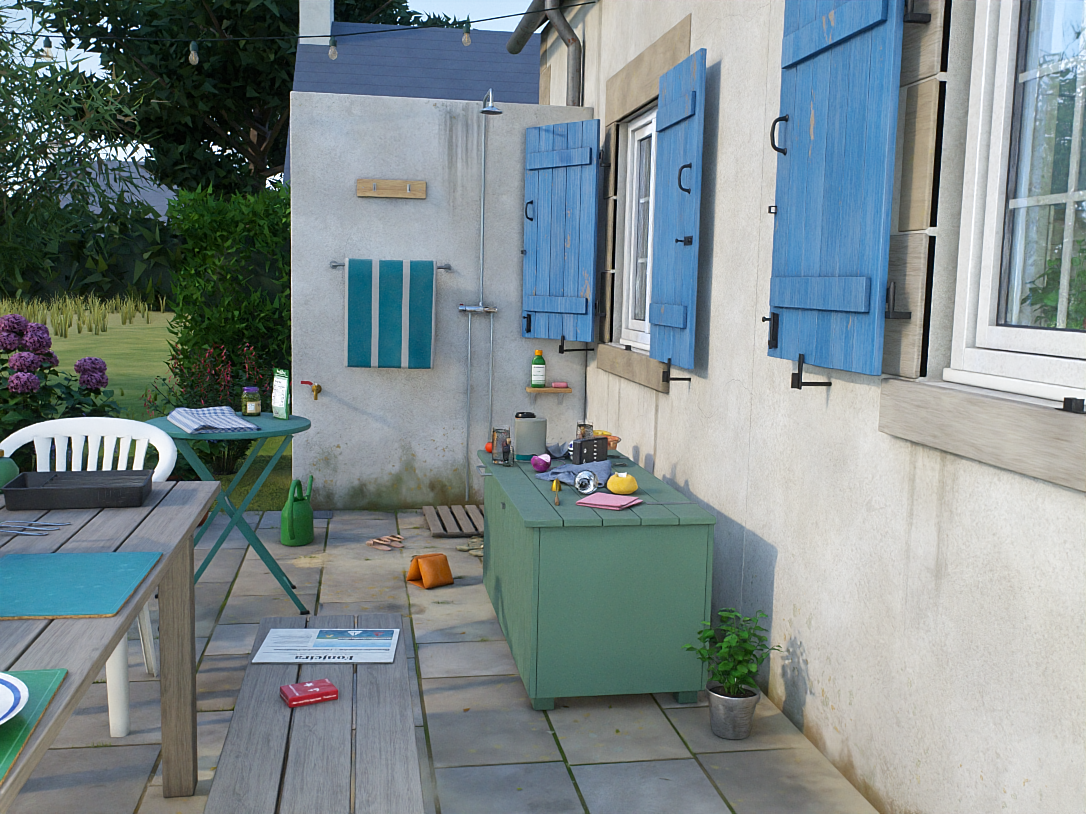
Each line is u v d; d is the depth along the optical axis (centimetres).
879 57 235.7
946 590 222.3
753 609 331.8
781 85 289.8
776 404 313.8
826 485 279.9
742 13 342.7
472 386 570.4
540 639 300.6
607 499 318.9
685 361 375.5
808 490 291.1
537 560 297.7
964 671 215.6
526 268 562.7
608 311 527.2
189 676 247.3
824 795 259.0
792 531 301.9
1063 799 185.1
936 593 226.2
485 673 334.4
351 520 541.7
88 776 259.9
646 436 457.1
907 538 238.3
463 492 576.8
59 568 177.7
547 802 252.3
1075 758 182.0
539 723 297.4
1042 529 191.0
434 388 567.0
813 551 287.8
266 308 837.5
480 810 247.7
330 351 555.1
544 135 545.9
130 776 260.4
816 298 264.0
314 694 196.5
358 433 563.0
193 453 400.0
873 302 238.2
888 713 246.7
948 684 221.5
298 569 448.5
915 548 234.8
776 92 314.3
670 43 420.8
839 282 251.4
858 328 245.3
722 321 361.0
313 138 540.3
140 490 227.9
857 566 262.3
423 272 547.9
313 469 561.2
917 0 233.4
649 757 277.6
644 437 460.3
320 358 554.6
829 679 277.8
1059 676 186.3
